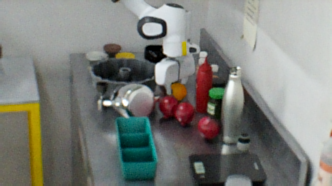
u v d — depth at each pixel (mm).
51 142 3006
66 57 2907
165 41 2440
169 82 2429
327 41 1843
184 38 2445
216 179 1957
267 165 2094
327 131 1826
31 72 2666
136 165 1930
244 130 2315
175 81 2657
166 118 2351
